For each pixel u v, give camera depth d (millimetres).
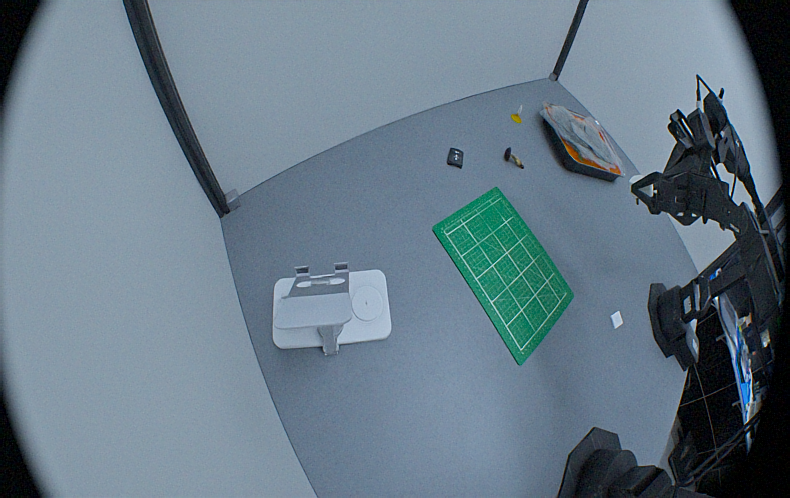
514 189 625
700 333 862
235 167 505
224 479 149
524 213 593
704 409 757
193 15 256
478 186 617
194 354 206
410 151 650
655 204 247
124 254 139
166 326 174
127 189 163
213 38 304
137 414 95
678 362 417
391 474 350
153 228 203
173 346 173
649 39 492
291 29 378
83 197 95
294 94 478
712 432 623
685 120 224
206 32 290
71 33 62
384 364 429
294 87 467
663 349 431
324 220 545
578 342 456
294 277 486
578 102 928
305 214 548
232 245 504
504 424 388
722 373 628
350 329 436
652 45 492
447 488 341
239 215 538
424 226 554
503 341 455
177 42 267
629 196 687
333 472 345
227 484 149
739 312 517
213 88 363
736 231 104
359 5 411
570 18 734
